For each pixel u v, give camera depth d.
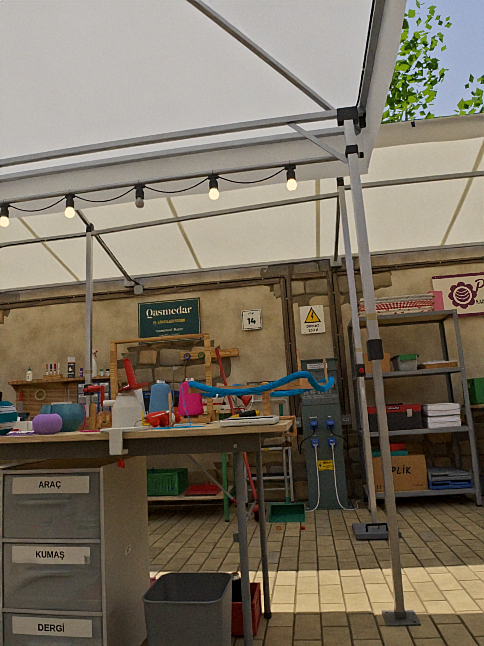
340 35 1.662
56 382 4.127
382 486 3.347
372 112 1.868
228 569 2.263
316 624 1.620
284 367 4.037
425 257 4.025
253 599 1.594
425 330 3.910
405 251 3.990
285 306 4.115
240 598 1.632
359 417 3.792
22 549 1.348
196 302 4.234
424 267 4.010
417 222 3.655
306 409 3.634
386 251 4.014
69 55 1.848
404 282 4.013
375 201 3.418
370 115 1.913
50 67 1.891
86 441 1.345
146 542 1.644
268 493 3.873
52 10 1.694
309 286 4.130
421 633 1.494
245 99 2.050
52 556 1.332
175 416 1.619
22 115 2.093
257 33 1.782
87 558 1.316
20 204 2.383
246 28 1.774
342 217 3.070
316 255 4.087
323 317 4.040
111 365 1.986
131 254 4.014
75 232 3.699
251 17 1.705
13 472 1.394
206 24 1.769
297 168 2.191
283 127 2.184
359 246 1.858
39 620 1.304
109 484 1.388
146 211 3.469
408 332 3.927
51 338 4.403
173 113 2.105
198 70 1.925
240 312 4.189
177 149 2.266
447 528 2.727
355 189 1.903
